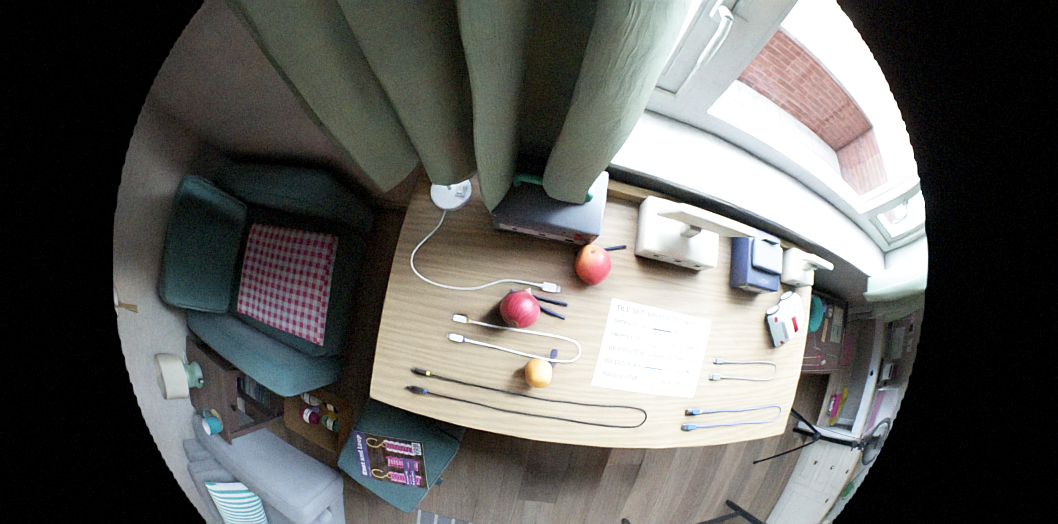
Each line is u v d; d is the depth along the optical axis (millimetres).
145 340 451
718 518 1060
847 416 1052
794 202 631
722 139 646
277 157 988
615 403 654
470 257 696
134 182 314
